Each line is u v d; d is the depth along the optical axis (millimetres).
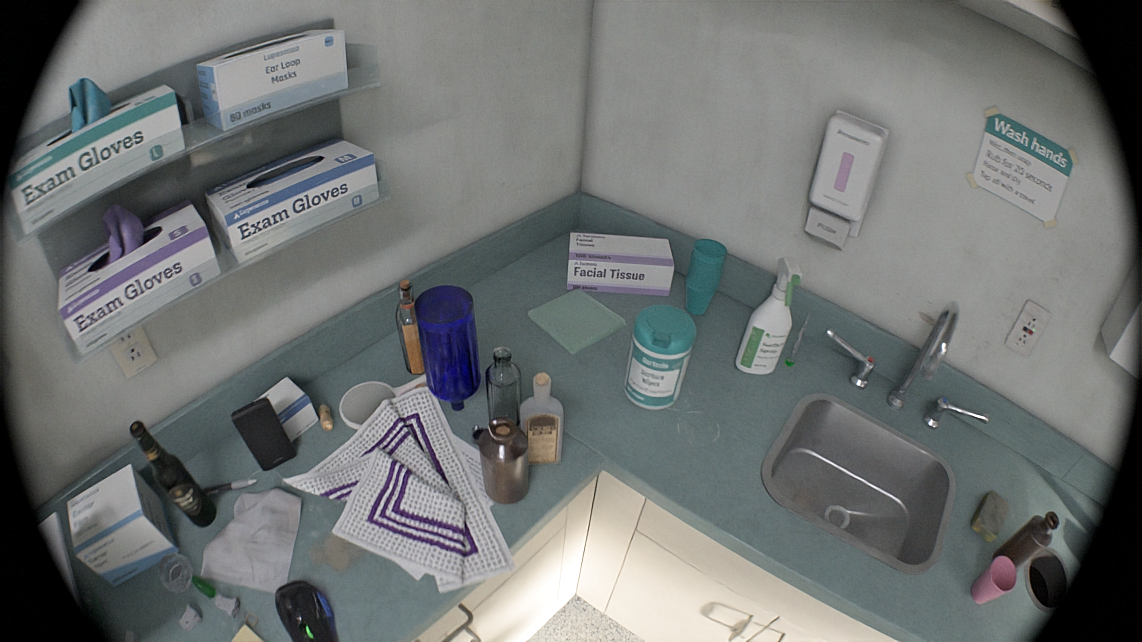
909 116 747
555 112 1160
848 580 626
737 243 1142
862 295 979
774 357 966
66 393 487
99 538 446
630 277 1161
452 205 1045
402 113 841
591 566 1141
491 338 1044
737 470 808
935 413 854
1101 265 547
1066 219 583
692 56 991
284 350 833
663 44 1019
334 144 720
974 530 659
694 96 1037
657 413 907
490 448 681
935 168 754
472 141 1006
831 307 1024
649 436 865
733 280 1171
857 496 905
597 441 853
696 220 1189
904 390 895
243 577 570
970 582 576
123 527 479
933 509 754
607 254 1157
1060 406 694
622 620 1207
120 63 407
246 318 757
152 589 503
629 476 807
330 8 630
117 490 521
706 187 1129
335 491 716
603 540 1029
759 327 927
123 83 425
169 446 673
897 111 759
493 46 923
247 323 763
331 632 530
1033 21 351
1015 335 740
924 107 717
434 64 841
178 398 685
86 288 405
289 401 784
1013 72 555
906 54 692
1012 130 605
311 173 631
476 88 945
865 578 624
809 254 1029
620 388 953
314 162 715
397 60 777
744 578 770
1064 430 695
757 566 732
